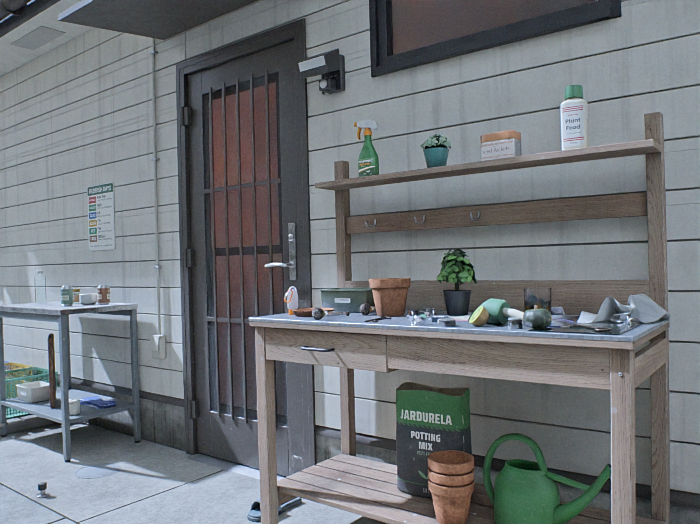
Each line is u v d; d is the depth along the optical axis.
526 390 2.046
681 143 1.739
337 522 2.288
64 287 3.293
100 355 3.716
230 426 2.998
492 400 2.124
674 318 1.761
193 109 3.129
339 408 2.551
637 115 1.812
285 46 2.719
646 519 1.731
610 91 1.859
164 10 2.805
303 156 2.630
